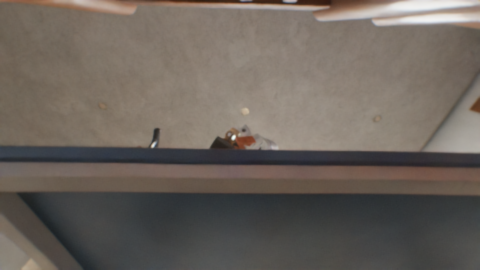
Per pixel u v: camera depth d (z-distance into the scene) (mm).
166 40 1578
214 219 419
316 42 1609
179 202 387
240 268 549
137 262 518
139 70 1704
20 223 369
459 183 320
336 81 1793
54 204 383
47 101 1844
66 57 1634
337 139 2153
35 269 3623
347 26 1549
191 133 2073
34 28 1519
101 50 1609
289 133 2097
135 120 1974
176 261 520
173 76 1740
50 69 1686
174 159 326
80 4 256
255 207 400
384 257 528
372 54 1669
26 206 379
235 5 326
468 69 1761
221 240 466
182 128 2037
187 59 1663
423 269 568
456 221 439
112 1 308
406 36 1600
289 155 345
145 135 2075
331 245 490
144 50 1615
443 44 1641
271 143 821
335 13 316
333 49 1641
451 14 262
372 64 1715
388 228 452
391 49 1651
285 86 1812
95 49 1604
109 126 2005
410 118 2024
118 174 302
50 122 1967
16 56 1626
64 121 1963
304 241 477
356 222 437
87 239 453
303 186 317
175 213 406
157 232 443
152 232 443
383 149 2243
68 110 1898
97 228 430
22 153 326
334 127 2067
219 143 517
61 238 447
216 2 313
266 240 470
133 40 1573
